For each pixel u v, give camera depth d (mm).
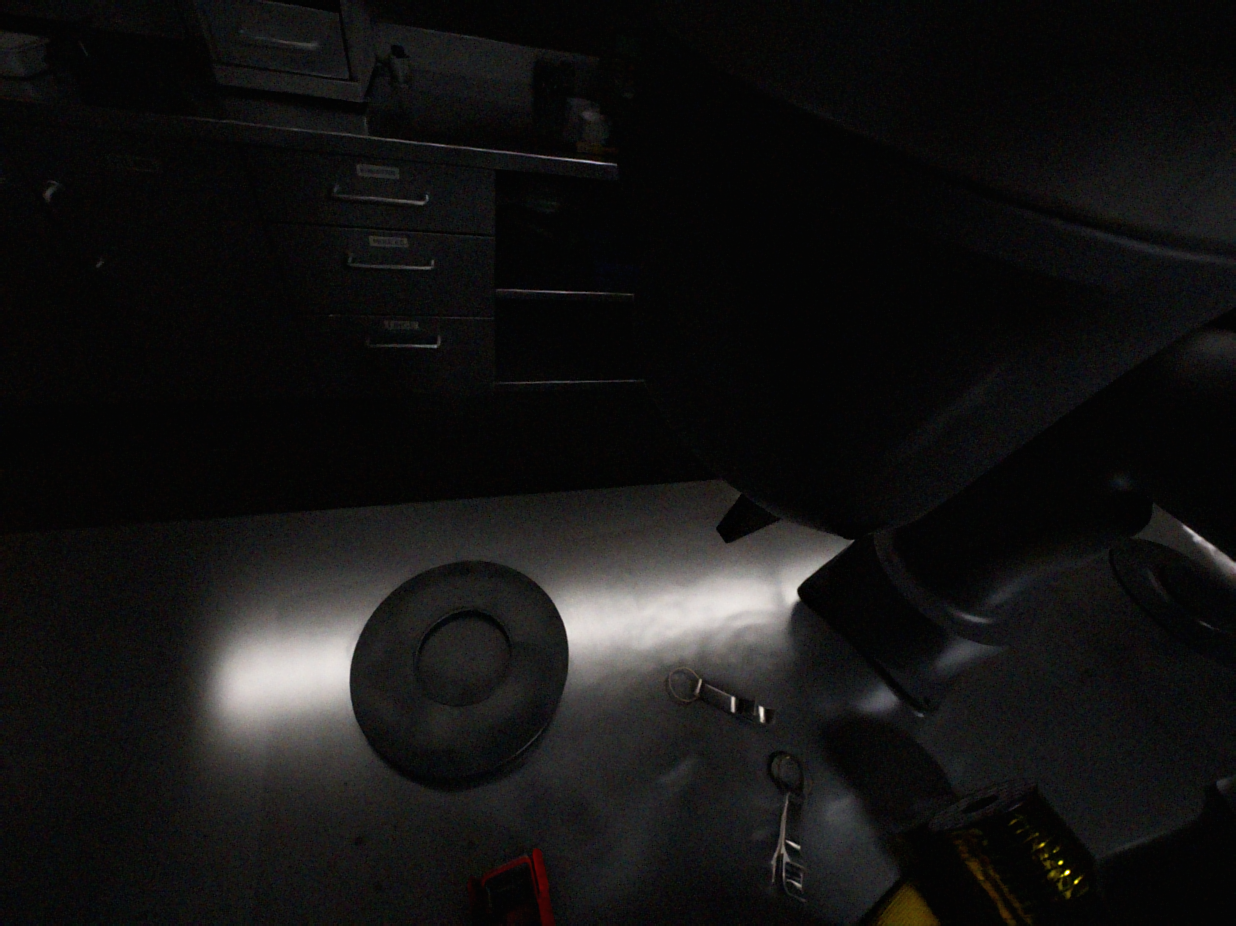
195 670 318
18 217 1020
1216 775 381
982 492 318
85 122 922
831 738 353
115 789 272
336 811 281
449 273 1312
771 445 66
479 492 1568
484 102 1366
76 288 1143
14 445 1414
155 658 319
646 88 55
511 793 301
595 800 305
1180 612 485
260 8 995
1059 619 460
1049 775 361
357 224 1173
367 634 338
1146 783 368
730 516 105
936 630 346
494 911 253
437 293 1347
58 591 337
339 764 296
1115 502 267
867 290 52
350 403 1742
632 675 361
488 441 1725
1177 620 479
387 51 1442
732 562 444
